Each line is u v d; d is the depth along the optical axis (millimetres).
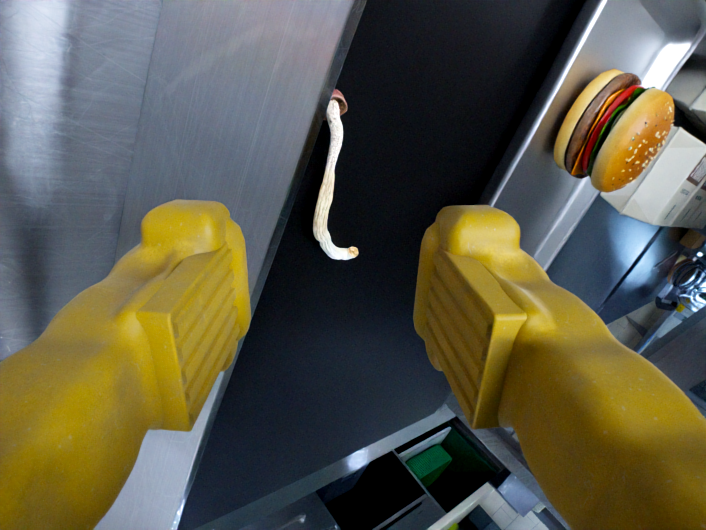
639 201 591
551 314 75
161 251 89
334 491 2343
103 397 59
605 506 54
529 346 72
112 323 69
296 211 281
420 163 330
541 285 86
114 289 78
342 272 352
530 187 467
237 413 381
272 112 125
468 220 91
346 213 312
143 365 71
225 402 360
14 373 57
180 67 163
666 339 691
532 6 302
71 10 156
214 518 479
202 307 82
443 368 95
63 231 202
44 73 162
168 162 175
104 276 229
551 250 579
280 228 129
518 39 314
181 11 161
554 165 471
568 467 61
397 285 420
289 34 118
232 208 143
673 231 1217
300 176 122
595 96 391
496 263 92
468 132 344
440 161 344
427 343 109
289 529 1875
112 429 62
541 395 67
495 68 318
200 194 158
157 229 88
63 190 192
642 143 379
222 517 498
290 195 124
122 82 181
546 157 448
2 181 175
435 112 307
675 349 547
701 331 527
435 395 712
